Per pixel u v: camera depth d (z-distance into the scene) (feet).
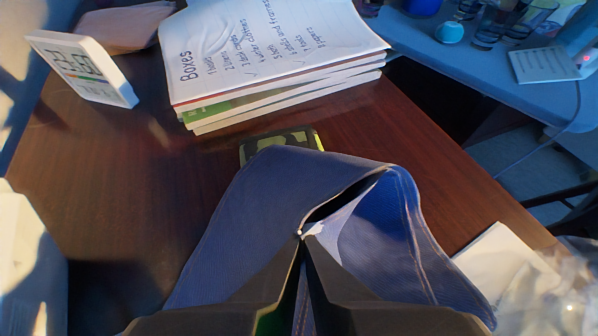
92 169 0.765
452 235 0.619
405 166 0.754
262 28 0.987
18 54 1.050
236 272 0.540
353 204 0.407
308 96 0.940
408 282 0.501
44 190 0.720
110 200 0.696
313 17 1.026
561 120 1.398
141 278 0.568
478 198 0.682
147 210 0.675
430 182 0.717
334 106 0.931
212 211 0.671
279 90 0.859
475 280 0.550
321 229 0.385
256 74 0.836
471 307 0.459
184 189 0.715
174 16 1.058
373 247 0.560
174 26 0.984
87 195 0.707
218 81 0.814
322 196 0.426
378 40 0.966
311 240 0.347
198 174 0.747
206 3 1.039
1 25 1.009
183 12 1.052
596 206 1.974
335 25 1.022
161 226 0.646
